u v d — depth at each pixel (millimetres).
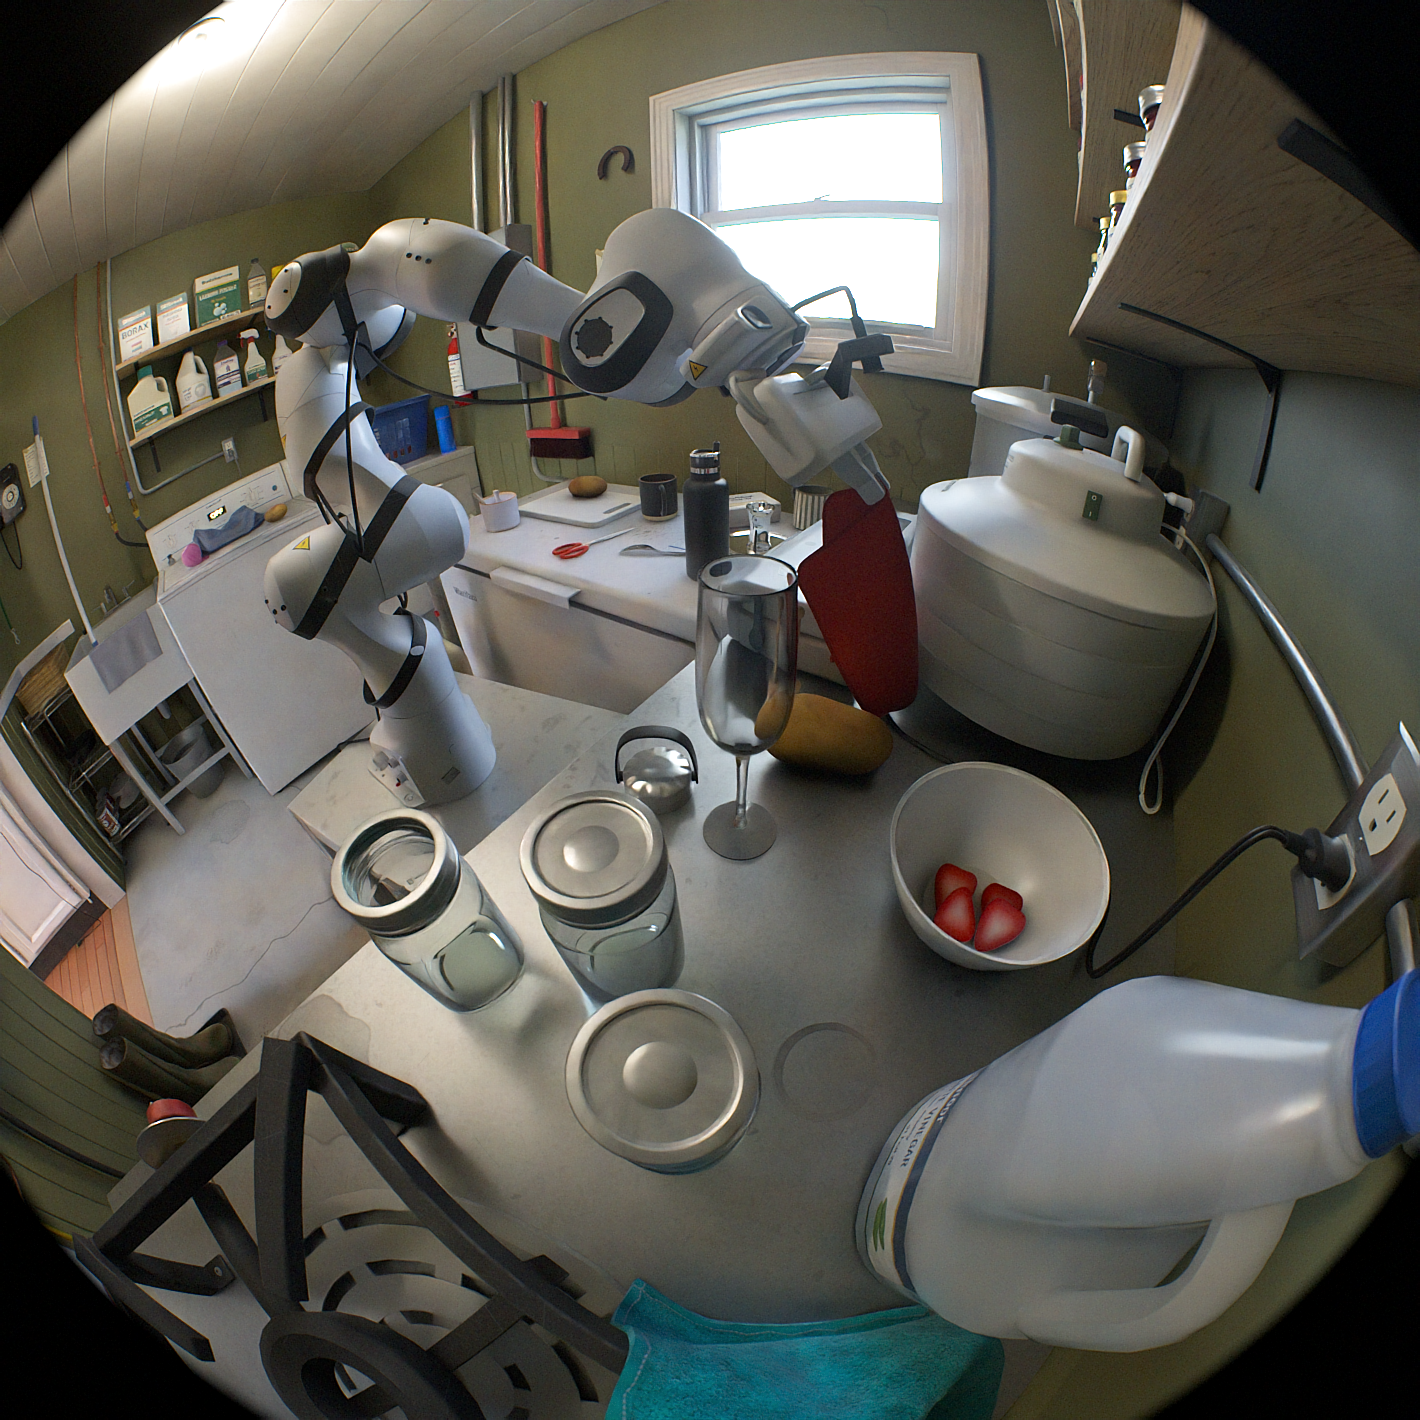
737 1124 136
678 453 1352
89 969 740
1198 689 388
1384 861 65
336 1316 58
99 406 757
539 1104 233
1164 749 436
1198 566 411
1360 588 129
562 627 988
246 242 947
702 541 788
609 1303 129
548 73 684
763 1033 272
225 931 1072
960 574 398
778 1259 158
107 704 959
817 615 463
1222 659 342
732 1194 193
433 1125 211
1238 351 222
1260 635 271
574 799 255
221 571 1130
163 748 1478
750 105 660
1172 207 80
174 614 1019
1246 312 137
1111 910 305
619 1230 174
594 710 791
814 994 290
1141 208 97
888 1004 280
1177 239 106
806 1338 97
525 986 295
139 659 1055
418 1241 140
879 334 295
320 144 679
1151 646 309
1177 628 296
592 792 259
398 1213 158
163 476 1182
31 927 548
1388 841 65
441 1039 258
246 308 1150
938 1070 240
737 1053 158
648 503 1061
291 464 411
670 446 1352
